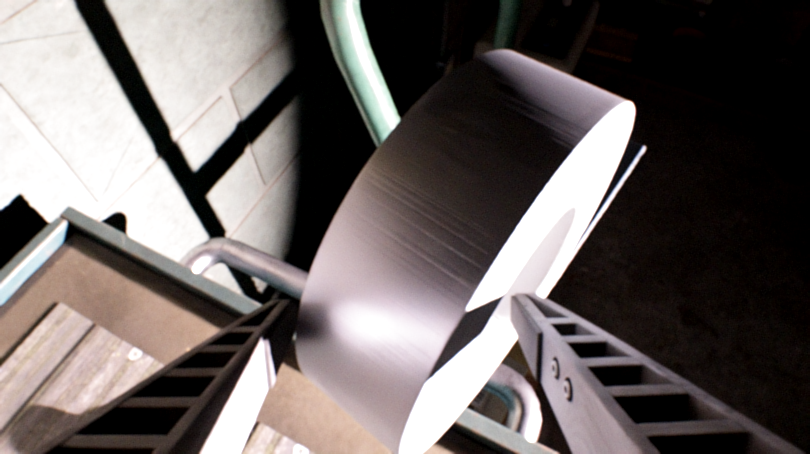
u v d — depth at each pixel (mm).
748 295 1424
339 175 992
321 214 997
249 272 455
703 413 61
